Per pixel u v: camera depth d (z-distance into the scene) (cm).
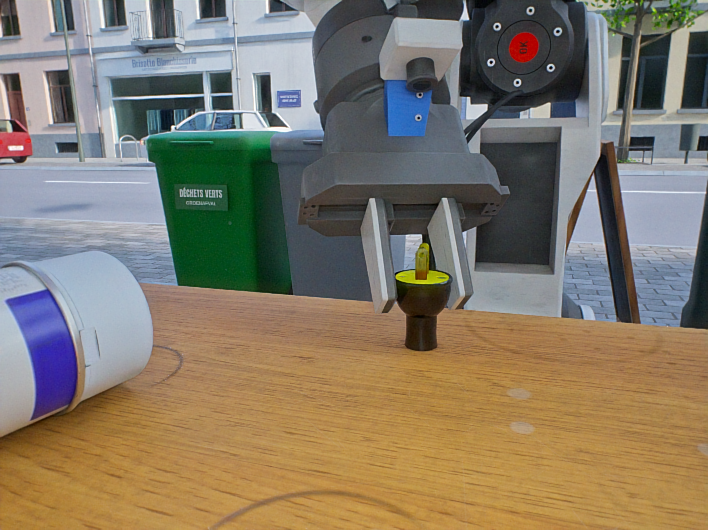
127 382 26.7
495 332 32.6
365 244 32.0
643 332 32.3
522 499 17.9
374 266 29.8
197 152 207.2
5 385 19.2
